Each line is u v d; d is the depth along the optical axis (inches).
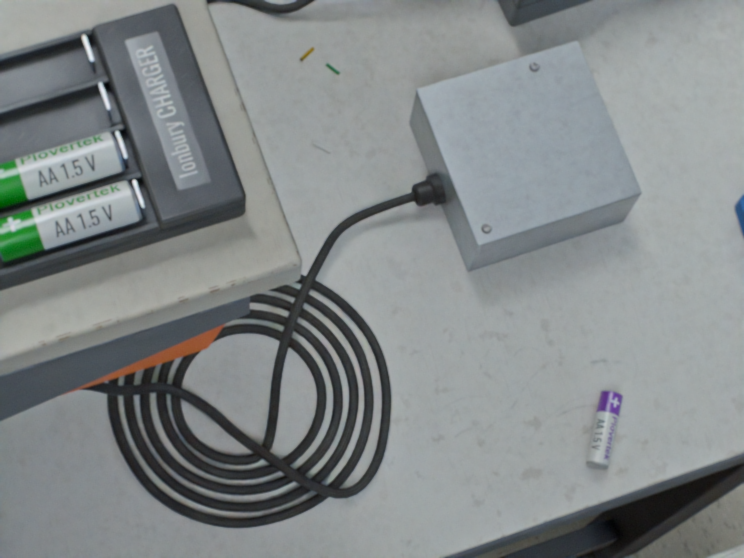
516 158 40.93
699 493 58.30
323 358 41.19
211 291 22.78
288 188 42.53
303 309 41.46
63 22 23.67
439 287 42.11
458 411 41.28
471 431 41.16
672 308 42.40
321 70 43.48
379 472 40.72
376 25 43.93
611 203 40.82
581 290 42.36
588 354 41.91
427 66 43.72
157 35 22.90
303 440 40.59
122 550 39.77
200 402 40.54
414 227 42.49
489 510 40.67
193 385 40.98
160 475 40.08
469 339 41.80
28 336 22.41
